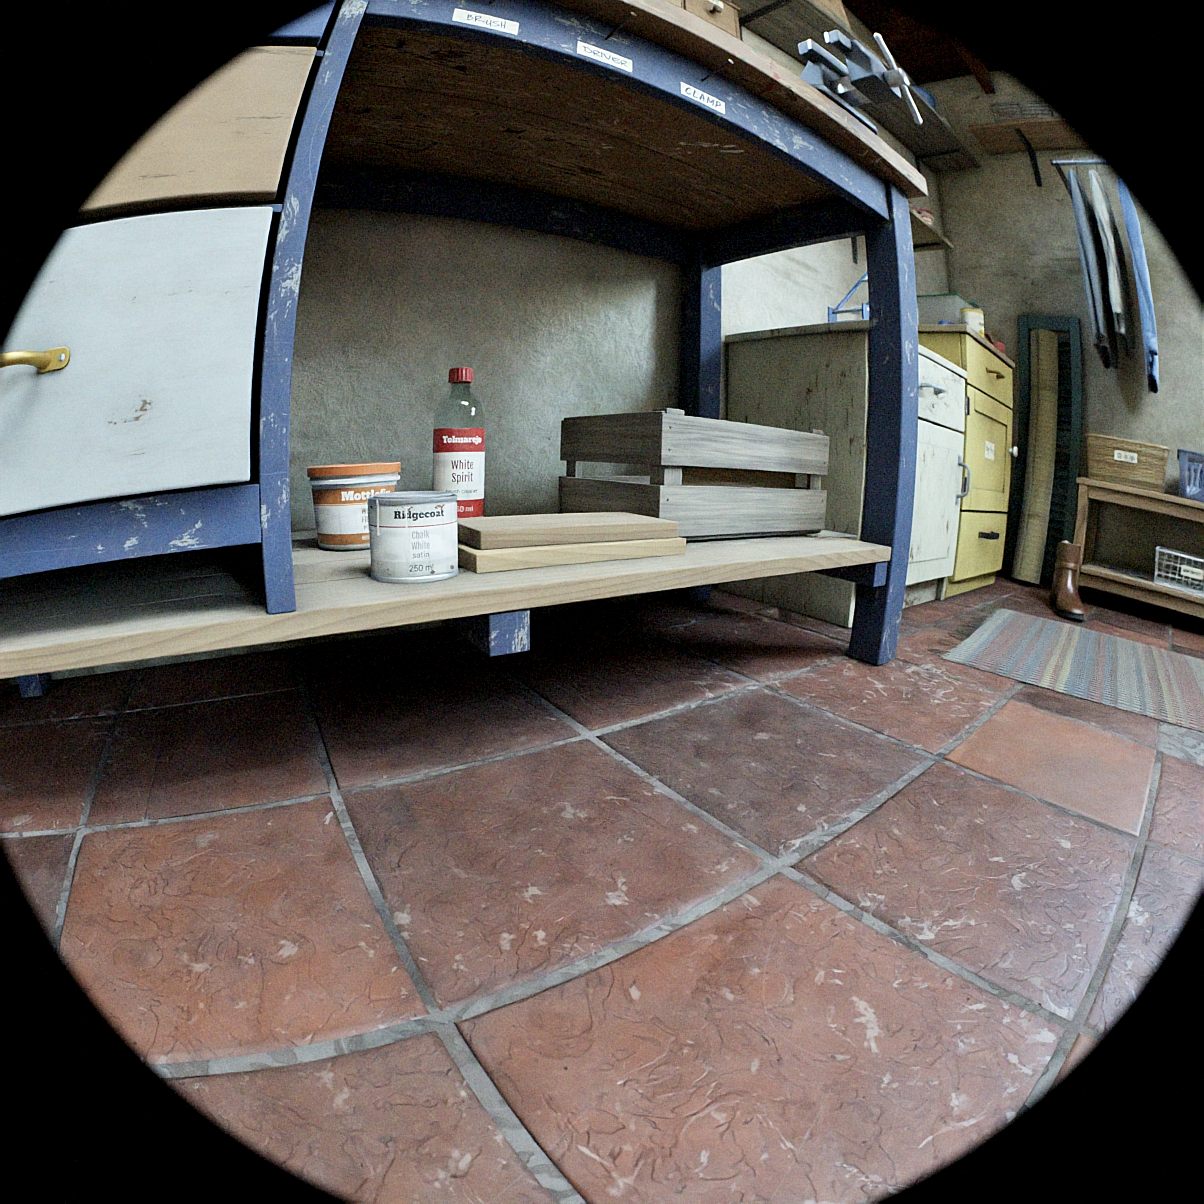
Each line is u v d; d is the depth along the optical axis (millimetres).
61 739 477
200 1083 171
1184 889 277
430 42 414
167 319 277
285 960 292
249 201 300
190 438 311
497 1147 188
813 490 906
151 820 399
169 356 286
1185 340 1117
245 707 663
